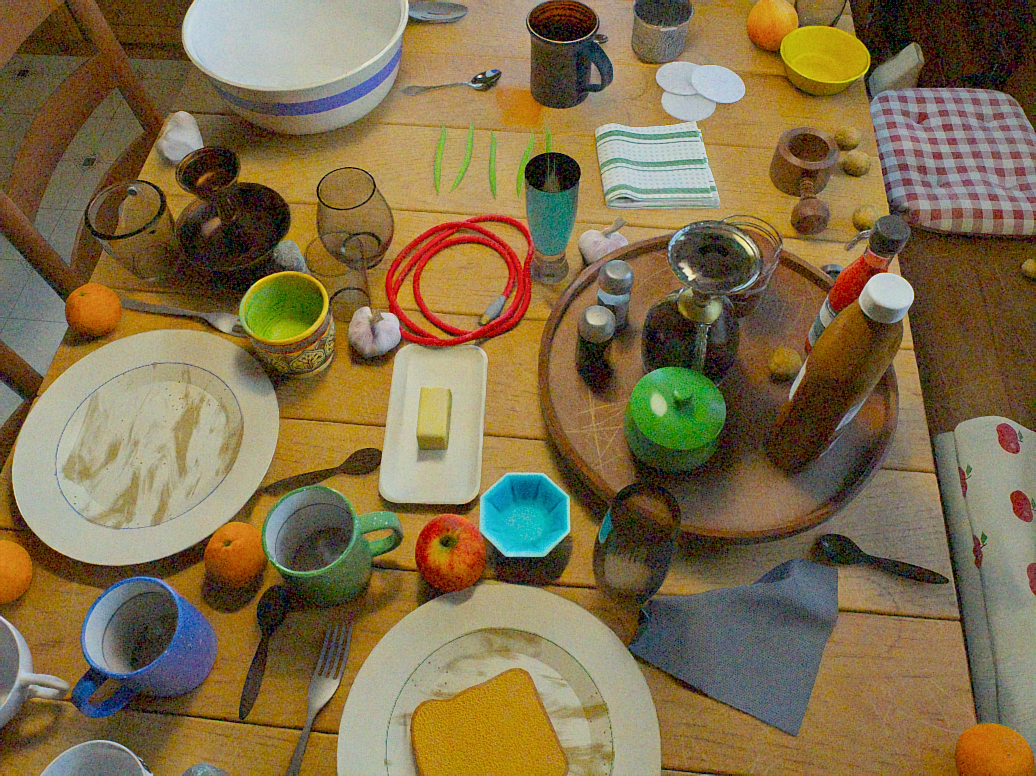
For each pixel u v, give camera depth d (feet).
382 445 2.766
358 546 2.304
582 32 3.514
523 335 2.993
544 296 3.084
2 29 3.175
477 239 3.201
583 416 2.682
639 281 2.968
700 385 2.433
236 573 2.410
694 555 2.557
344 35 3.738
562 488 2.679
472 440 2.743
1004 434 3.563
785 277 2.971
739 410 2.688
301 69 3.747
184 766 2.252
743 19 3.945
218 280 3.131
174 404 2.828
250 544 2.438
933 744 2.262
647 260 3.016
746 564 2.540
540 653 2.373
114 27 7.198
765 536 2.413
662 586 2.507
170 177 3.429
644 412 2.398
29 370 3.184
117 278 3.151
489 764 2.190
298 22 3.723
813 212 3.088
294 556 2.531
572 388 2.737
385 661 2.330
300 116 3.241
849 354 2.083
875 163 3.433
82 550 2.504
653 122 3.571
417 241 3.198
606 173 3.357
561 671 2.350
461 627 2.388
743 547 2.568
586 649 2.349
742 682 2.353
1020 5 5.329
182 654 2.174
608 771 2.192
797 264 2.945
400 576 2.531
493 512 2.556
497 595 2.424
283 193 3.373
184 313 3.023
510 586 2.432
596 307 2.577
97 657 2.153
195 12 3.349
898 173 4.565
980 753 2.097
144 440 2.756
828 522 2.608
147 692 2.229
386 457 2.696
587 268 2.927
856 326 2.061
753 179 3.389
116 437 2.763
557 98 3.564
